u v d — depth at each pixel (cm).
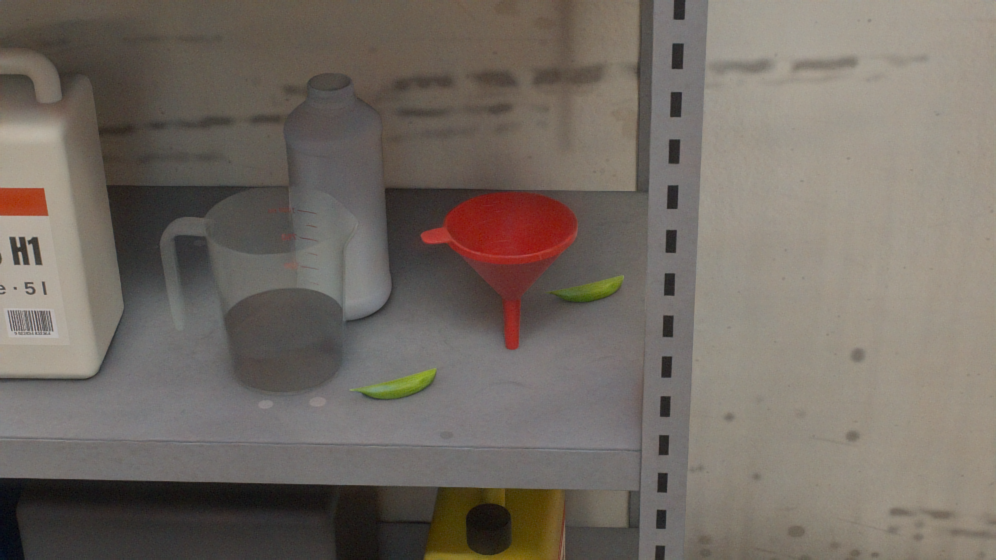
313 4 178.6
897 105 180.6
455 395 155.6
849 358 196.3
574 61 180.2
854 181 185.3
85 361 156.9
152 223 182.2
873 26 176.5
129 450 151.5
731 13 176.6
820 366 197.1
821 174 185.1
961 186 184.9
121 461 152.1
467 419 152.6
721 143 183.9
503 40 179.5
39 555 165.8
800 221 188.0
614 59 179.8
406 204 184.6
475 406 154.2
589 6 177.1
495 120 184.0
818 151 183.8
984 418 199.3
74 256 151.7
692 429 202.3
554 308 167.2
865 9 175.6
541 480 150.6
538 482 150.8
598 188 187.4
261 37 180.8
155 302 169.4
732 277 191.9
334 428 151.8
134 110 185.8
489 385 156.8
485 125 184.4
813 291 192.3
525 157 186.0
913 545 209.0
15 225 149.9
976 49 177.1
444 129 184.9
